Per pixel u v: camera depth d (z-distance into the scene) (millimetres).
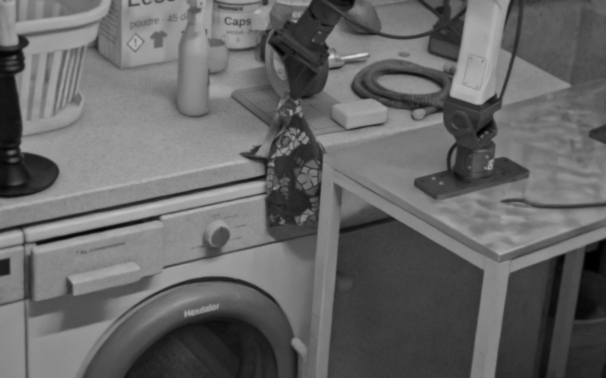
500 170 2517
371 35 3206
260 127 2730
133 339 2572
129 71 2933
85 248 2467
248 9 3029
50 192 2440
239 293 2667
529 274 3162
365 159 2546
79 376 2609
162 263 2566
